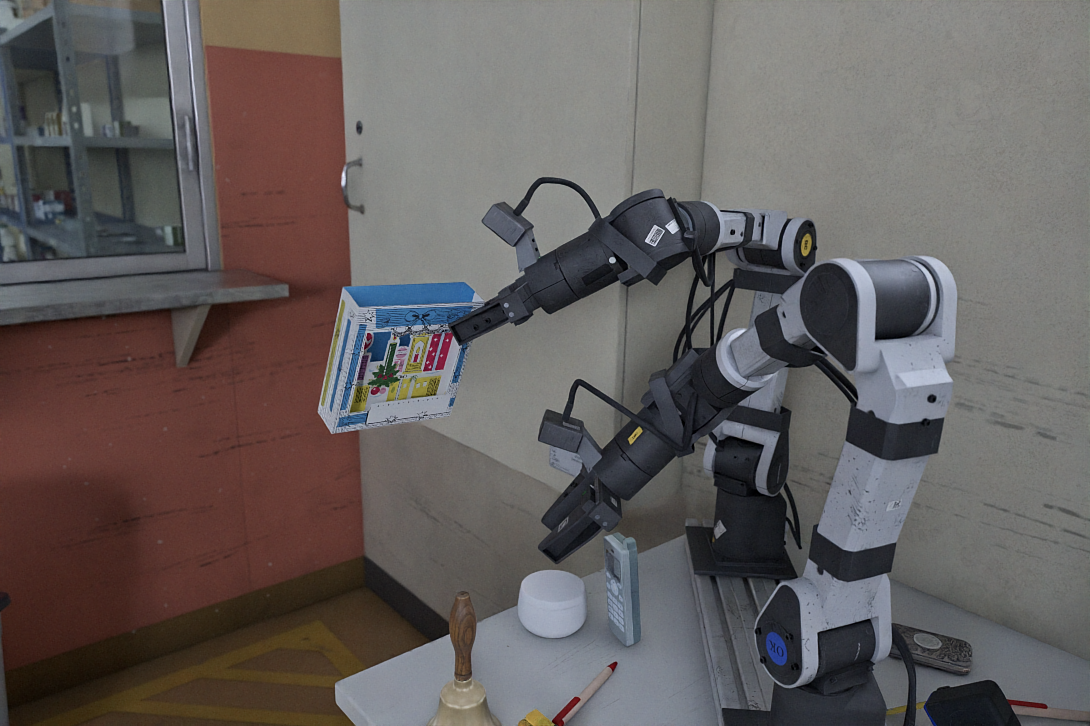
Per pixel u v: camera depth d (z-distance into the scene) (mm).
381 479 2269
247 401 2099
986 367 977
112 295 1634
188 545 2079
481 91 1373
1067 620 950
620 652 938
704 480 1350
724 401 752
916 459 578
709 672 891
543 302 814
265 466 2169
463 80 1407
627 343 1226
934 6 959
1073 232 885
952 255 987
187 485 2044
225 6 1868
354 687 868
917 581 1087
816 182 1111
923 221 1008
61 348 1798
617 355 1219
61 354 1801
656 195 782
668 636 971
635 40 1109
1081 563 929
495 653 931
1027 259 924
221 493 2106
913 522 1078
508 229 806
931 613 1031
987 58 924
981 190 951
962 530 1029
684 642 959
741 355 705
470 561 1967
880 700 656
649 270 770
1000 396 969
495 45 1325
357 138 1726
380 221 1705
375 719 820
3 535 1803
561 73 1216
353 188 1774
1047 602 964
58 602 1907
